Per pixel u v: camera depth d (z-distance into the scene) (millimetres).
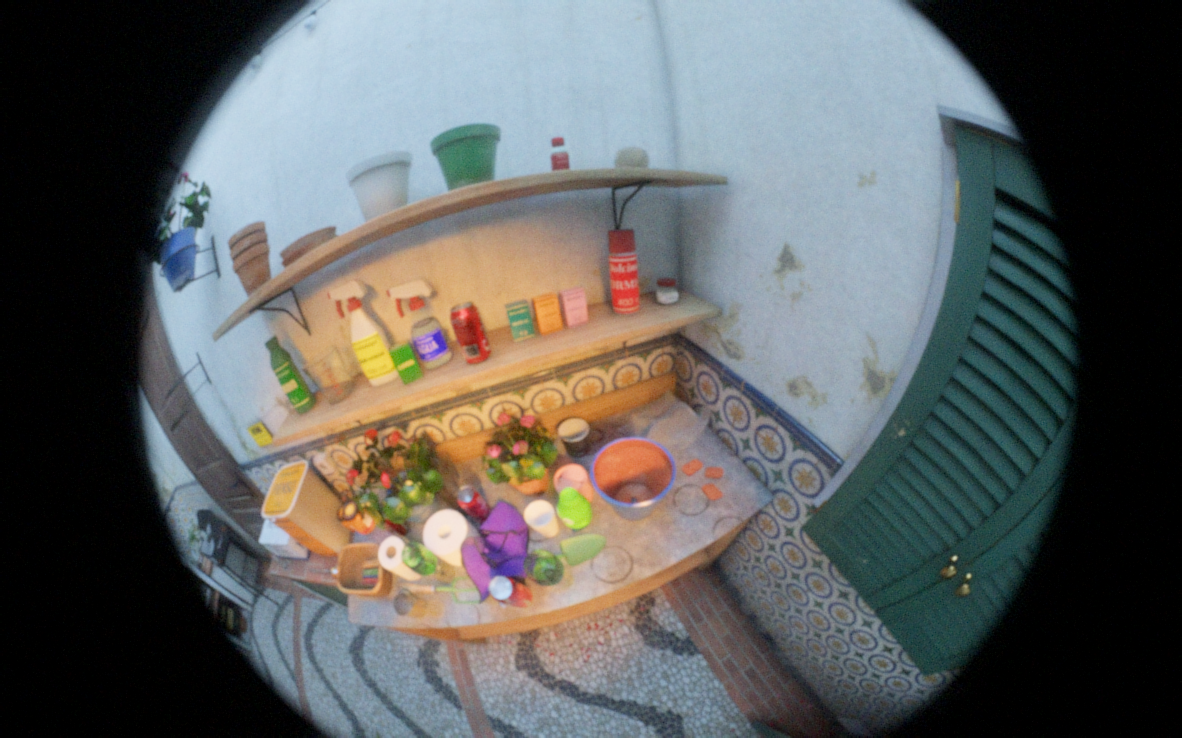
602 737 312
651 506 504
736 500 609
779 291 476
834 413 406
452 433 749
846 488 307
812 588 442
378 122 276
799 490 514
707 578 1013
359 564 401
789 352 494
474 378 477
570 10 253
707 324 746
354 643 416
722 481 668
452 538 477
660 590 999
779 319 498
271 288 201
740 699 395
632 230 541
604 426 904
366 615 278
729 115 379
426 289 443
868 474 265
